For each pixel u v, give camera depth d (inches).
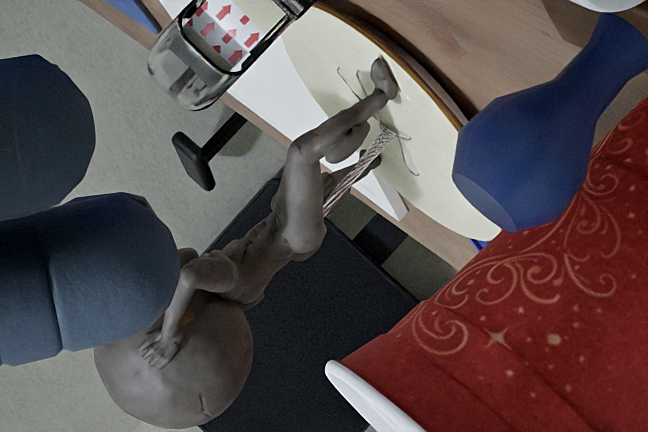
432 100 17.10
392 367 10.92
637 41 10.43
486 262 11.49
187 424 17.82
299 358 89.18
